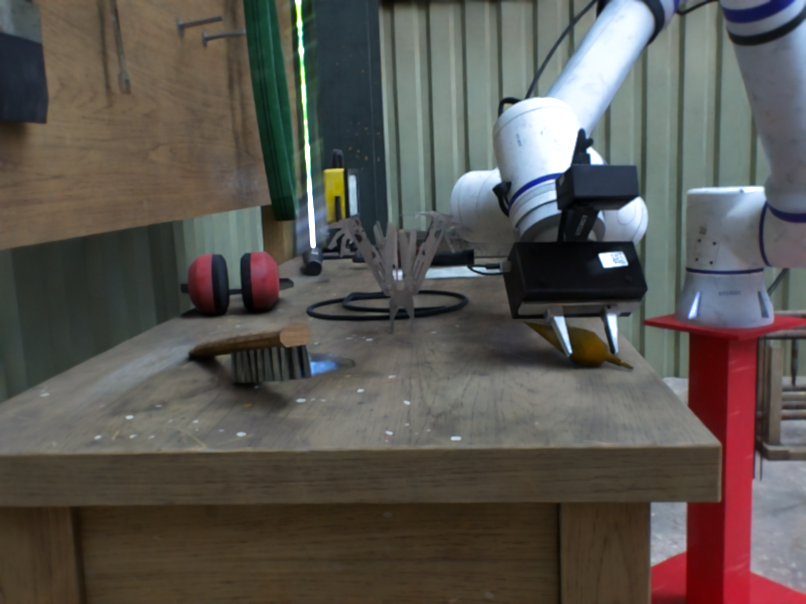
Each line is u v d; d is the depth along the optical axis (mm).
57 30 889
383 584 666
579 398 694
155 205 1145
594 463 581
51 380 838
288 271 1713
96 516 677
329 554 665
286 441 613
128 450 610
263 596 676
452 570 659
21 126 813
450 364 834
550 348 888
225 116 1483
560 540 637
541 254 814
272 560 670
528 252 813
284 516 663
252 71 1498
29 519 669
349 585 668
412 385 758
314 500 603
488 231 1073
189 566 677
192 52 1317
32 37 776
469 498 593
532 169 860
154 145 1148
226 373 836
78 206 923
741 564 1824
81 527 679
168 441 625
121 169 1039
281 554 669
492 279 1459
